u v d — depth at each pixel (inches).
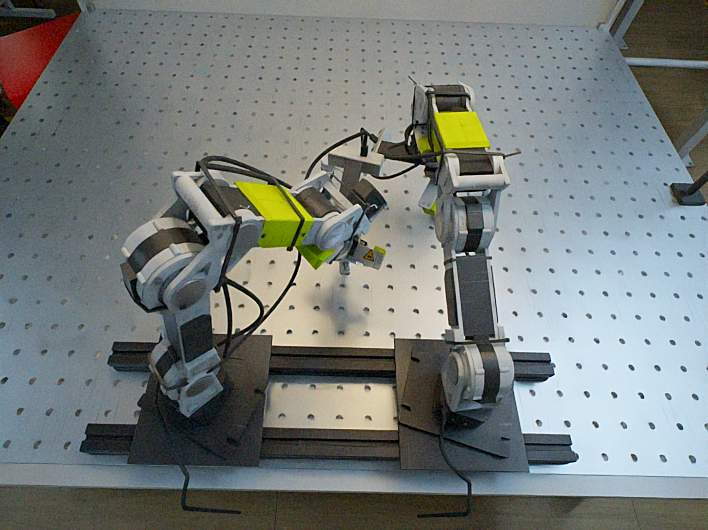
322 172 21.10
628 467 26.04
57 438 25.89
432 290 32.12
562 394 28.35
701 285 33.11
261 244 16.74
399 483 25.28
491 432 24.78
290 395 27.68
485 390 20.50
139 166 37.96
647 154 40.70
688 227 36.12
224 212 14.70
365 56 47.70
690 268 33.92
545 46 49.84
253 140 40.06
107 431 24.70
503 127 42.10
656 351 30.10
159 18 50.52
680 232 35.81
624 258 34.23
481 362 20.44
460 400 23.12
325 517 50.58
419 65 47.11
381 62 47.20
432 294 31.94
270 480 25.15
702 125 76.86
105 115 41.28
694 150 86.29
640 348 30.18
